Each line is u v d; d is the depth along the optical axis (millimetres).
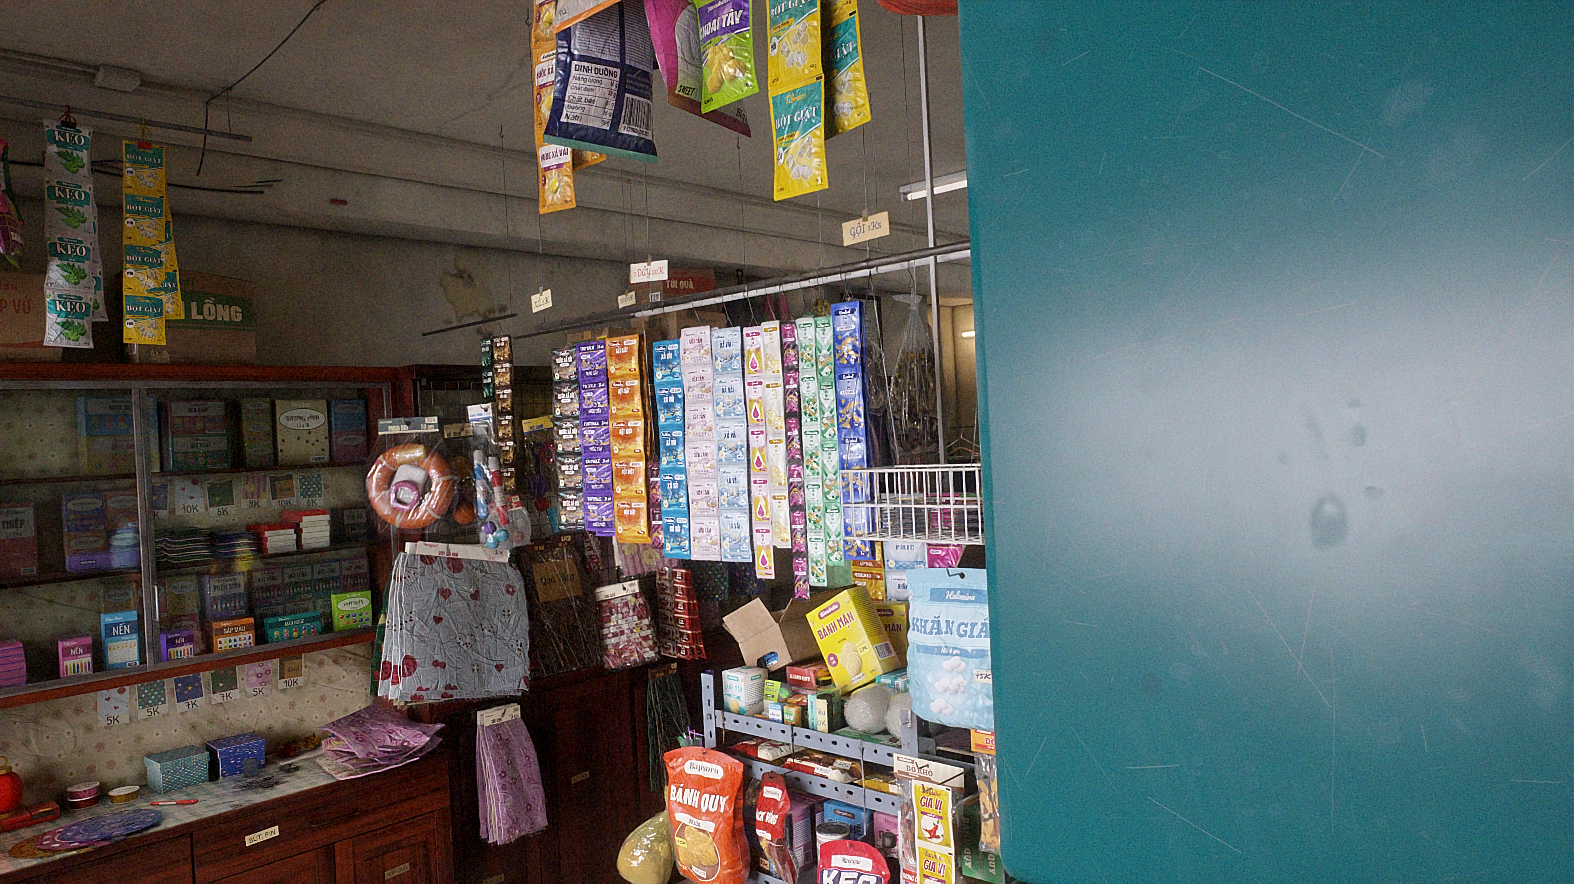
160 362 3097
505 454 3580
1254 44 216
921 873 1838
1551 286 183
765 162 4189
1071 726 251
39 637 3042
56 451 3087
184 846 2867
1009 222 257
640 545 4000
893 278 5717
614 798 4054
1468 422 192
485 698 3663
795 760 2347
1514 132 186
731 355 2139
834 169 4356
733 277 5171
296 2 2508
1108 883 246
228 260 3464
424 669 3290
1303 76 209
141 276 2884
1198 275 225
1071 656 250
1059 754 253
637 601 3950
